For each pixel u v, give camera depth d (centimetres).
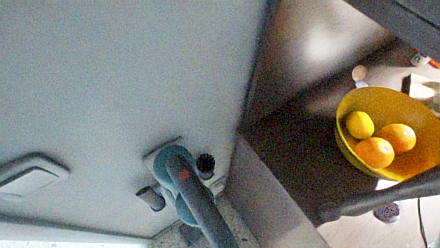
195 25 26.8
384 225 48.5
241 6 28.7
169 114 38.6
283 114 62.0
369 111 58.5
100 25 20.5
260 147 57.0
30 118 23.7
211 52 32.4
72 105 25.5
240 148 68.9
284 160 55.4
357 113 54.2
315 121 61.1
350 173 54.1
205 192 29.1
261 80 42.8
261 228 96.1
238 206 115.2
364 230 47.9
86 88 24.8
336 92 66.2
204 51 31.3
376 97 56.2
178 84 33.7
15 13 16.3
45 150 28.4
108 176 42.8
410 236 47.5
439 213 49.9
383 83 68.4
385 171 51.6
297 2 30.3
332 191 51.9
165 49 27.1
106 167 39.9
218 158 76.5
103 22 20.4
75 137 29.7
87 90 25.1
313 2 32.5
